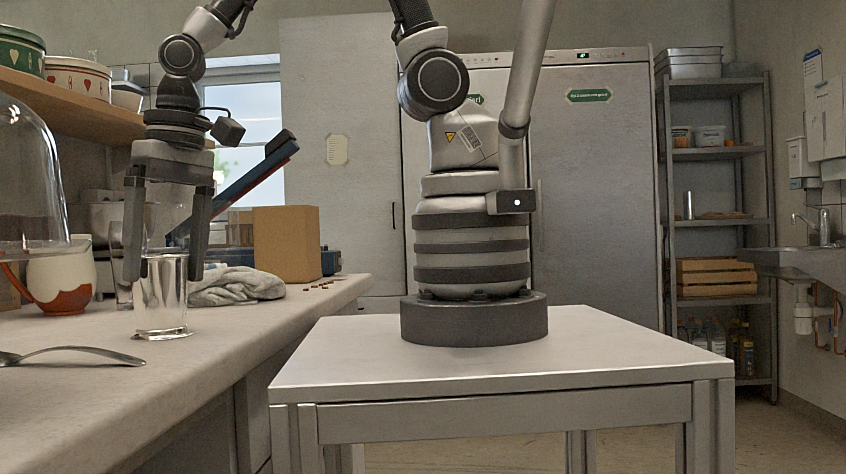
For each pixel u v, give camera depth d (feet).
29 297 2.890
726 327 11.741
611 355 1.927
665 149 10.508
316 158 10.121
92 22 12.329
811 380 9.415
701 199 11.722
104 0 12.306
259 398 2.598
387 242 10.082
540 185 9.535
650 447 8.857
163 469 2.415
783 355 10.275
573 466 3.047
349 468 2.982
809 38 9.094
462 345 2.153
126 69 12.298
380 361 1.980
